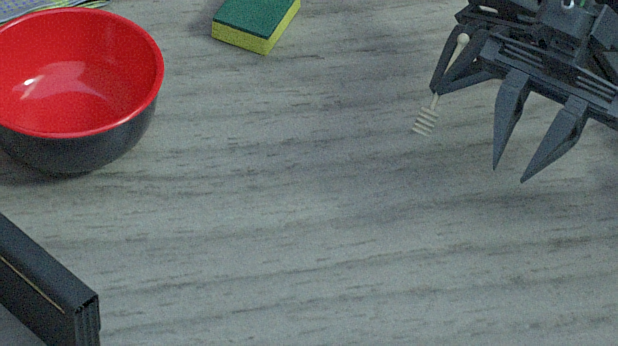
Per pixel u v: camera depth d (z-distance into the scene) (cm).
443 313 131.4
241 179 142.4
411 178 144.1
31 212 137.3
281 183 142.4
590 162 147.6
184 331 127.9
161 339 127.1
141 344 126.5
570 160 147.6
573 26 121.0
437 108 152.1
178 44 157.1
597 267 136.8
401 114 151.1
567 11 120.5
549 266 136.5
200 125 147.8
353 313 130.7
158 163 143.3
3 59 144.4
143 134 140.1
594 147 149.3
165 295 130.8
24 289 122.6
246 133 147.4
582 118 128.3
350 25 161.5
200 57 155.7
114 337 126.9
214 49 156.9
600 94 130.1
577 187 144.7
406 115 151.0
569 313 132.3
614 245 139.1
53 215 137.2
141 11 160.9
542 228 140.2
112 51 147.8
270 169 143.7
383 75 155.5
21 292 123.5
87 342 122.1
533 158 127.9
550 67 130.8
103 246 134.7
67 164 135.6
